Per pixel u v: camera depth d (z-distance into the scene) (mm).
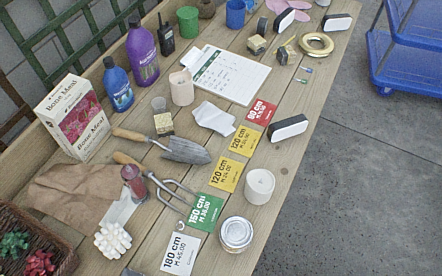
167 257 741
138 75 1017
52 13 1005
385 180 1770
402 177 1781
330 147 1903
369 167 1821
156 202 827
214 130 968
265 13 1324
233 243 722
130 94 984
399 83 1961
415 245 1547
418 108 2093
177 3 1211
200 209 814
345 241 1567
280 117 994
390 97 2149
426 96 2161
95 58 1363
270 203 827
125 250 739
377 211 1660
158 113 1001
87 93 805
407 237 1573
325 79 1095
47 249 747
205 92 1054
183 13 1155
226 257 745
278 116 996
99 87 990
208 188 851
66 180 822
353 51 2431
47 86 1078
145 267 729
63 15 1034
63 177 825
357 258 1516
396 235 1580
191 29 1181
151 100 1033
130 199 830
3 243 715
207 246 761
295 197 1712
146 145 930
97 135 914
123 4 1384
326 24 1221
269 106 1017
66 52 1123
